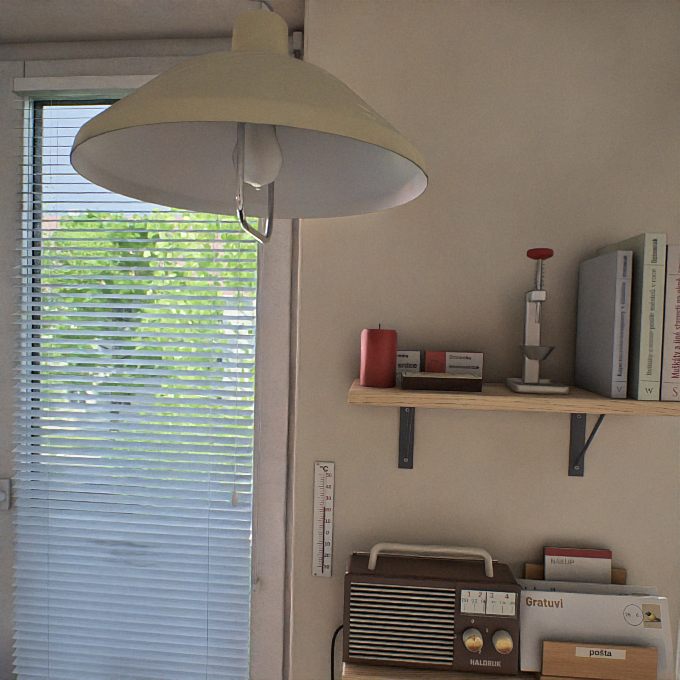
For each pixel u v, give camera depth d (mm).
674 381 703
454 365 850
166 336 1127
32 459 1165
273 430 1136
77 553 1158
